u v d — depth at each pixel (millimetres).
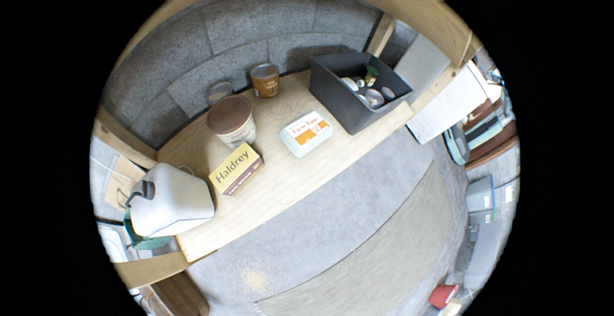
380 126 517
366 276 523
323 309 438
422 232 628
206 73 331
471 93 220
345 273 526
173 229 197
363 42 568
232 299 401
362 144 473
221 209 348
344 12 316
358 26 425
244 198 369
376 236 601
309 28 377
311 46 489
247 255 512
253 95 488
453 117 441
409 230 626
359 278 518
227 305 374
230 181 298
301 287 483
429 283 480
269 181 394
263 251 531
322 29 403
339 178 683
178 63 206
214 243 310
